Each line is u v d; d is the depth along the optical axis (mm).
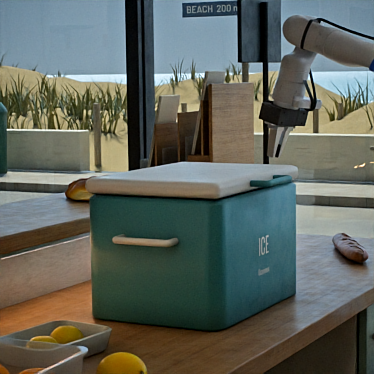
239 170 1959
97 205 1853
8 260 1999
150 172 1945
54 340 1608
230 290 1799
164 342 1718
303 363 2199
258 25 2658
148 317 1829
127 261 1837
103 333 1647
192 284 1783
